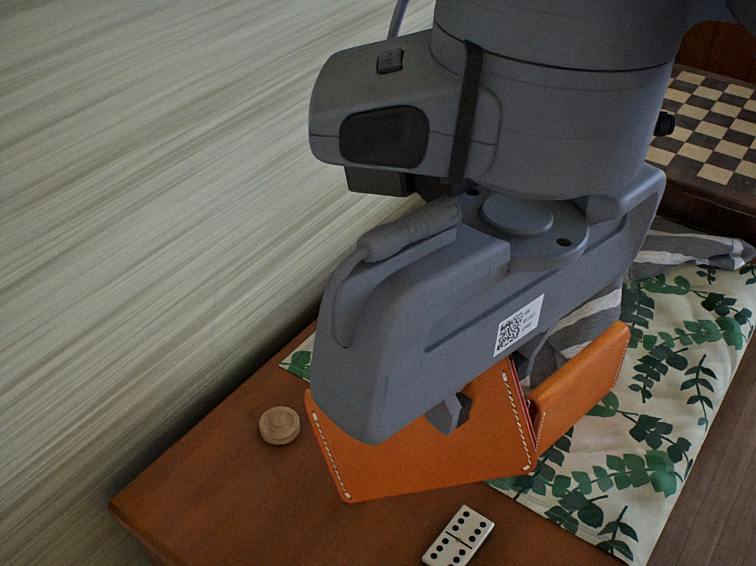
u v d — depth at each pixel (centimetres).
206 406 60.9
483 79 23.2
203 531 49.5
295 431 55.1
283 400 58.5
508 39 22.0
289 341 67.9
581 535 48.9
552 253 28.3
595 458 53.8
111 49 39.9
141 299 49.6
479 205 30.8
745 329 64.3
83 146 40.9
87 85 39.5
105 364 49.1
